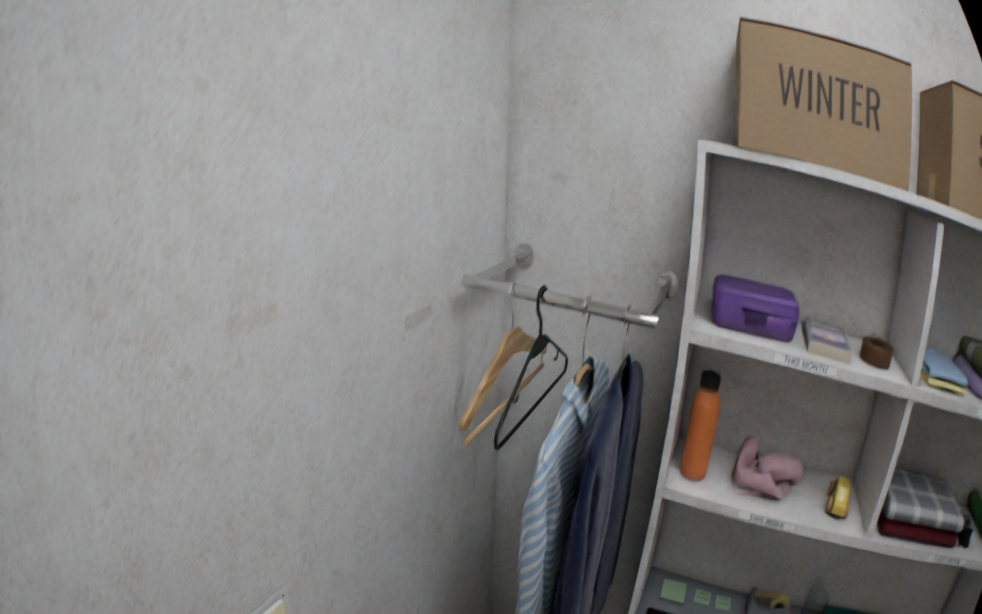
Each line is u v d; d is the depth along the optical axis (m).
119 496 0.534
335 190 0.834
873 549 0.799
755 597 1.152
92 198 0.459
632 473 1.304
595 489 0.911
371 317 0.974
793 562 1.141
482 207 1.295
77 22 0.383
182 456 0.629
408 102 0.965
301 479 0.859
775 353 0.881
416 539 1.250
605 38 1.158
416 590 1.289
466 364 1.346
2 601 0.353
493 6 1.185
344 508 0.978
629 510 1.416
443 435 1.294
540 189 1.354
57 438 0.446
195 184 0.593
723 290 0.961
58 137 0.400
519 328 1.172
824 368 0.824
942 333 0.800
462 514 1.466
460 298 1.266
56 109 0.390
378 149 0.913
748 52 0.773
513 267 1.451
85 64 0.410
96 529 0.500
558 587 0.957
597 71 1.192
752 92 0.790
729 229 1.096
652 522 1.104
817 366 0.833
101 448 0.507
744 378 1.147
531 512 0.940
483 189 1.285
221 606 0.708
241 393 0.718
